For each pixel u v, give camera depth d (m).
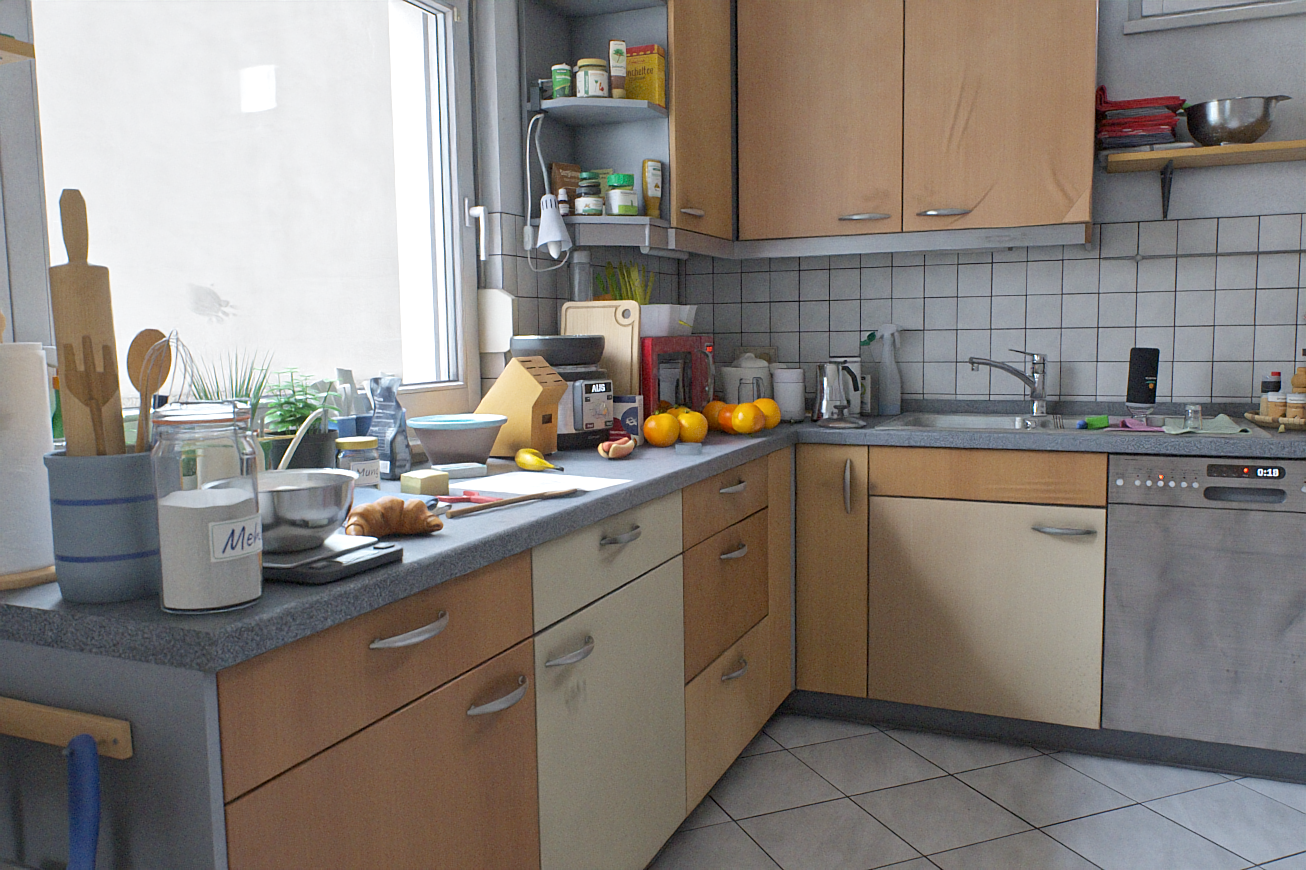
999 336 3.153
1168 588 2.509
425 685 1.296
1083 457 2.557
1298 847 2.197
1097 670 2.592
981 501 2.686
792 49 3.003
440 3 2.341
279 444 1.693
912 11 2.858
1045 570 2.619
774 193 3.067
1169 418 2.912
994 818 2.348
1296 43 2.778
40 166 1.466
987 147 2.815
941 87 2.848
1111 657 2.577
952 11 2.817
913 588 2.759
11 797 1.103
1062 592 2.608
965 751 2.721
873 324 3.304
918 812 2.383
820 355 3.383
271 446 1.621
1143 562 2.525
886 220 2.944
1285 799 2.419
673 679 2.073
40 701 1.068
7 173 1.420
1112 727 2.592
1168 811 2.368
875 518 2.782
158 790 1.009
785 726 2.912
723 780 2.569
